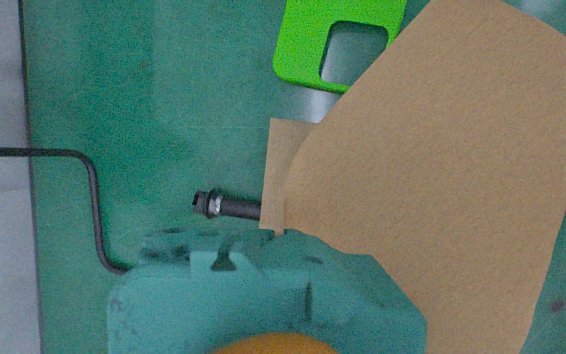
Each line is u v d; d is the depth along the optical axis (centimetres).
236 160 21.8
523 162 12.8
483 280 12.7
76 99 25.3
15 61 27.1
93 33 24.2
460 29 14.6
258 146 21.3
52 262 27.9
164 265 5.6
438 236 13.6
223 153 22.1
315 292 5.2
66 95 25.6
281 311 5.5
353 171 15.3
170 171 23.4
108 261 25.4
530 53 13.5
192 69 22.1
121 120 24.3
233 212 20.4
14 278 27.9
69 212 26.7
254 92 21.0
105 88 24.4
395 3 17.1
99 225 25.2
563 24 15.9
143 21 22.8
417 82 14.7
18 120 27.6
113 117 24.4
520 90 13.3
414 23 15.4
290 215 16.2
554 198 12.5
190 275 5.5
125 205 25.0
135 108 23.8
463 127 13.7
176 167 23.3
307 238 7.6
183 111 22.6
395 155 14.6
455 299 13.0
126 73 23.7
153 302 5.5
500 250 12.6
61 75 25.5
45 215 27.6
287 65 19.2
